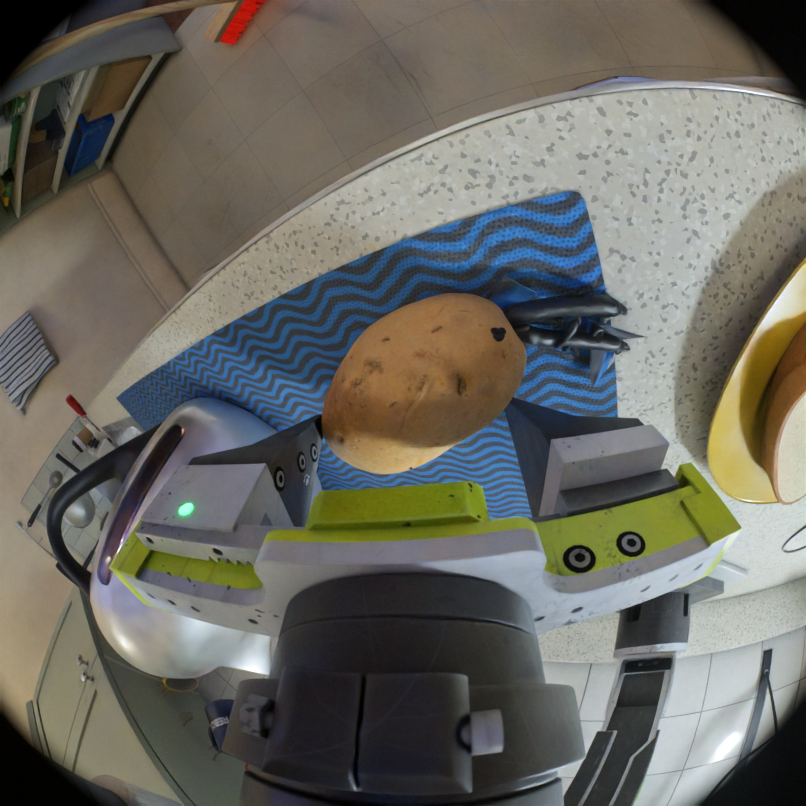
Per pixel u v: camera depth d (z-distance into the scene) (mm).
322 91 715
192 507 82
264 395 244
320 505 63
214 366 242
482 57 536
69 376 996
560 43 425
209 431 226
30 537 684
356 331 169
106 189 1046
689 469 77
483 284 128
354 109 748
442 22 474
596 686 318
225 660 189
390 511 60
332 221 129
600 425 96
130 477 203
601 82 106
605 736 144
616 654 240
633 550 62
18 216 609
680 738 156
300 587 57
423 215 116
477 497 63
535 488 108
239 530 76
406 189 110
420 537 56
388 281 142
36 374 801
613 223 91
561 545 70
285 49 602
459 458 217
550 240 105
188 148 937
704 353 105
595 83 109
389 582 50
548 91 553
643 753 100
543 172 89
